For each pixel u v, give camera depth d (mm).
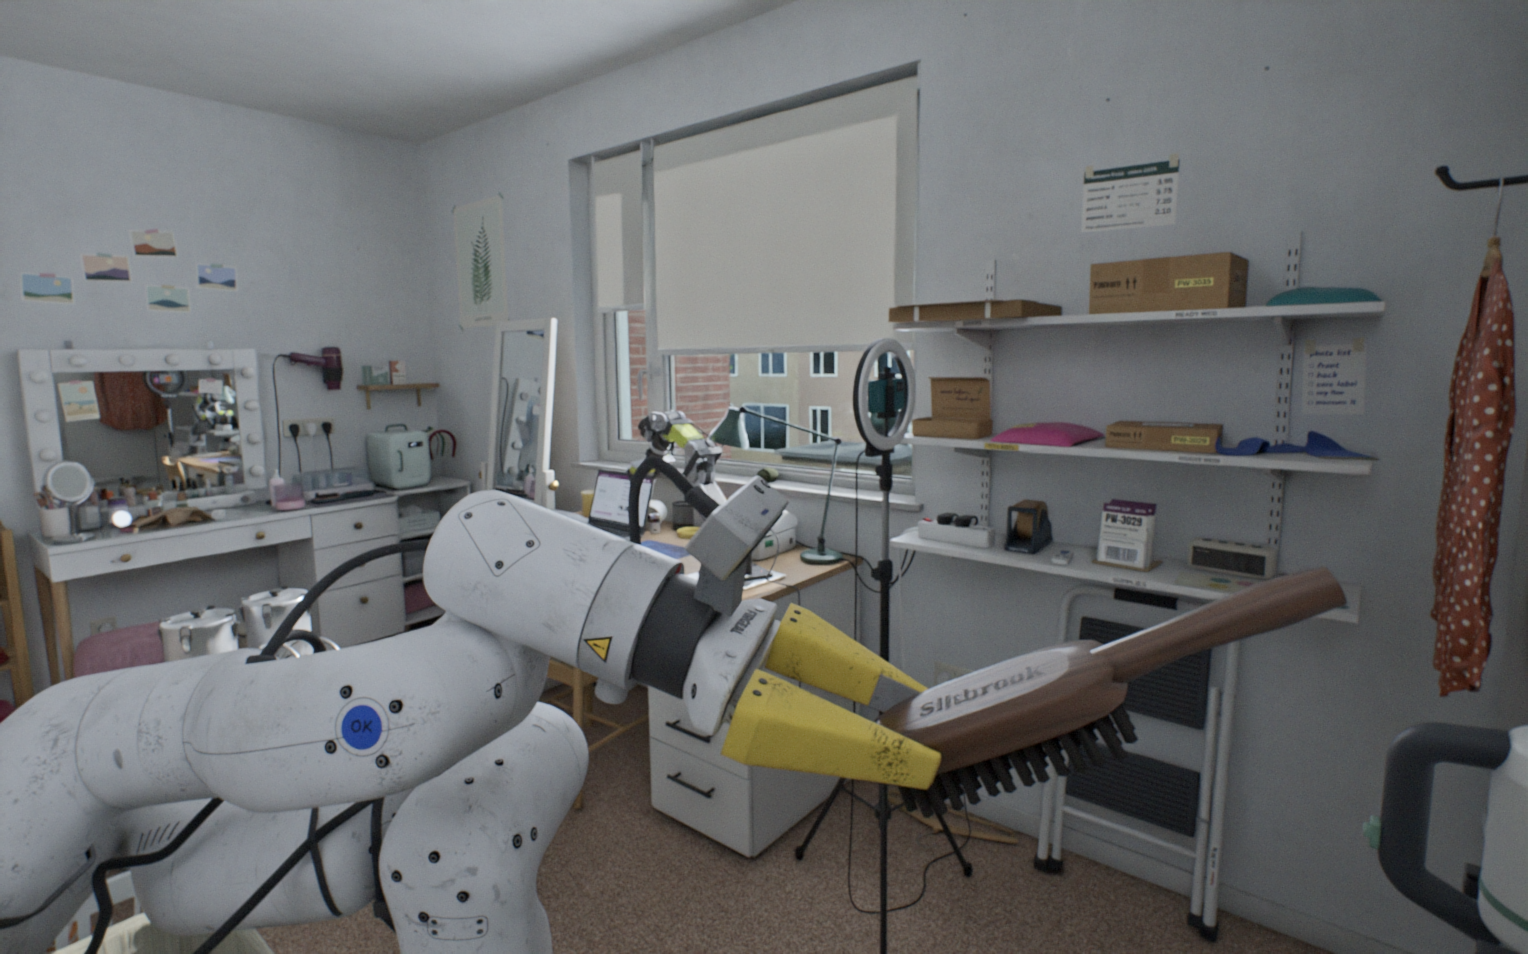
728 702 363
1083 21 1866
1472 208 1464
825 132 2395
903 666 2208
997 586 2152
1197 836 1796
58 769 430
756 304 2632
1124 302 1668
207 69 2866
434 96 3191
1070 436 1764
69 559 2610
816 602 2195
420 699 360
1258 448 1562
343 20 2472
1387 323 1560
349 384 3704
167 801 446
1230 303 1559
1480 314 1139
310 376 3567
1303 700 1717
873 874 2001
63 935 1569
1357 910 1692
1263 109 1656
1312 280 1631
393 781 360
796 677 437
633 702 3024
